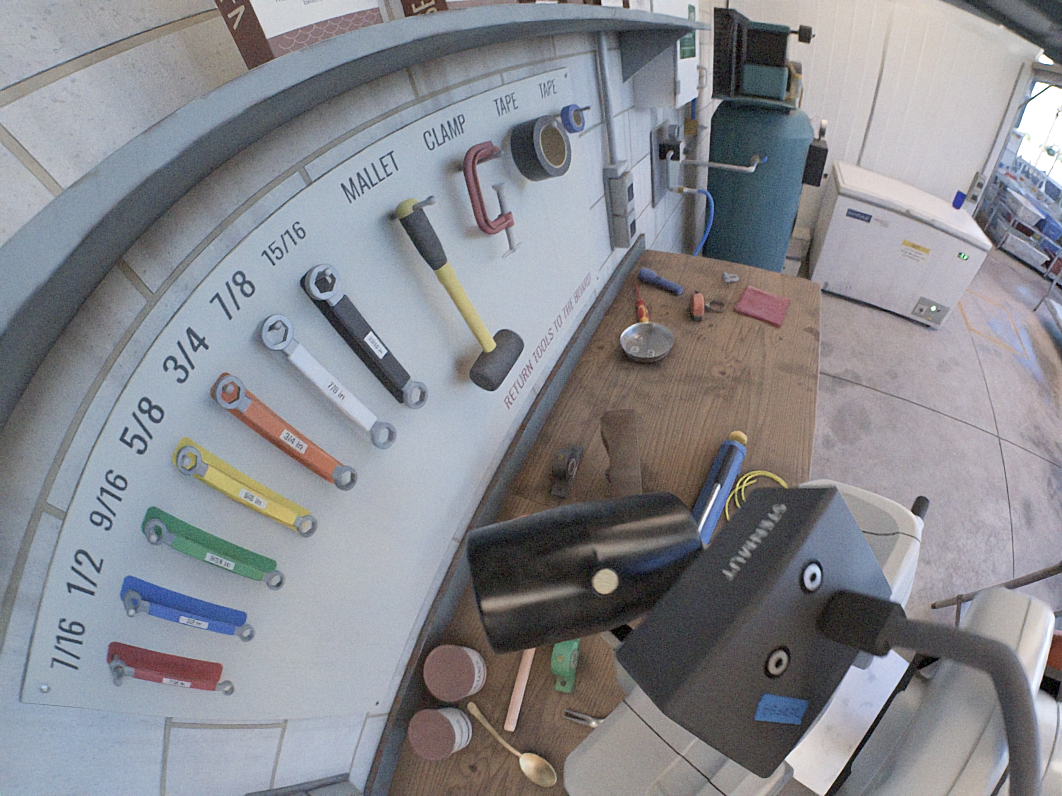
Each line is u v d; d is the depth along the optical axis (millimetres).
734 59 843
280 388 292
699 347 1019
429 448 565
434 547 640
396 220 352
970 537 1532
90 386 90
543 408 909
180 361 173
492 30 158
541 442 915
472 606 747
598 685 664
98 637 96
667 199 1401
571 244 784
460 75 310
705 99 1430
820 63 1290
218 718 226
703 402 933
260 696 297
